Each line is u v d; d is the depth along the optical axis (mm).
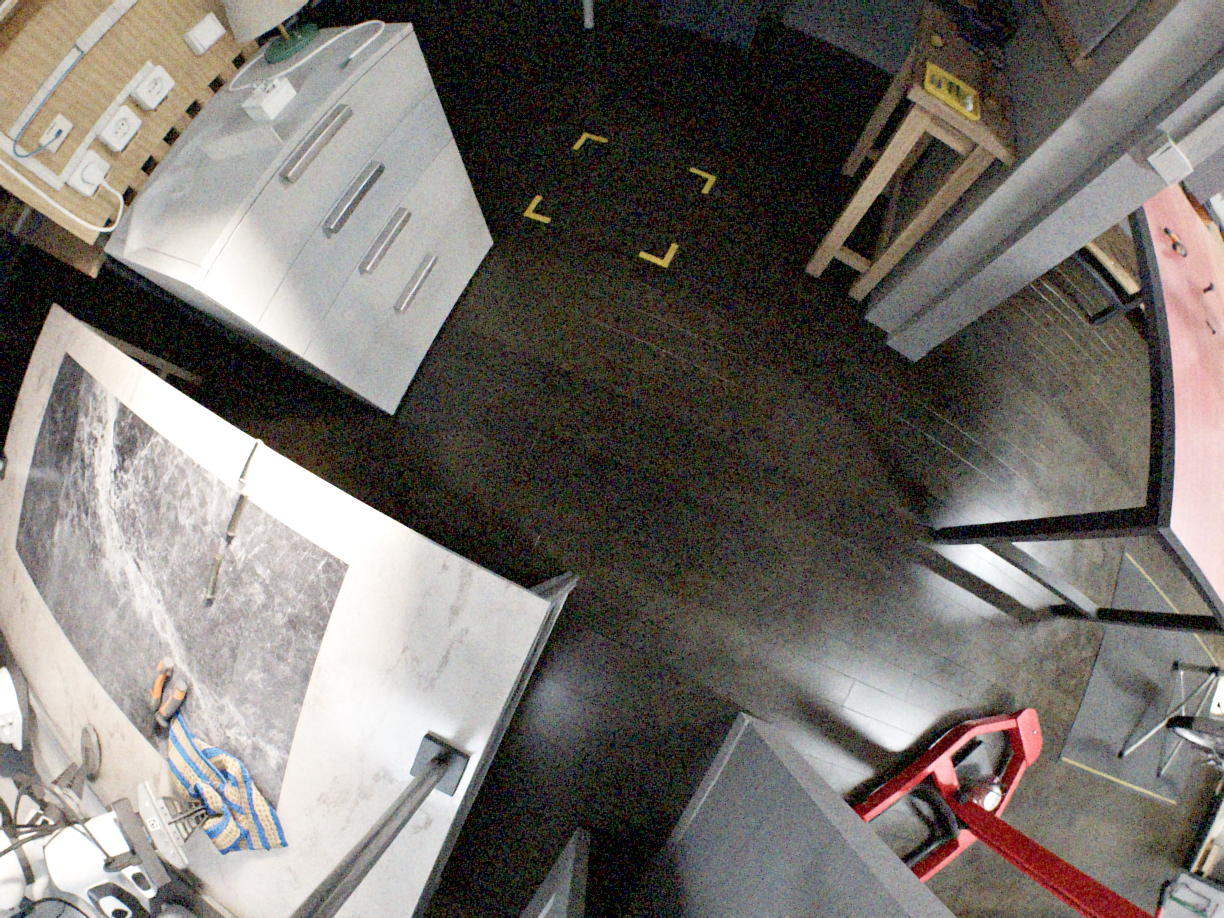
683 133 1342
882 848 564
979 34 528
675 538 1247
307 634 526
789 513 1252
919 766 1143
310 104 493
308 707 521
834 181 1333
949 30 573
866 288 1218
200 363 1285
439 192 923
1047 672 1216
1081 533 682
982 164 621
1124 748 1179
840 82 1381
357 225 751
